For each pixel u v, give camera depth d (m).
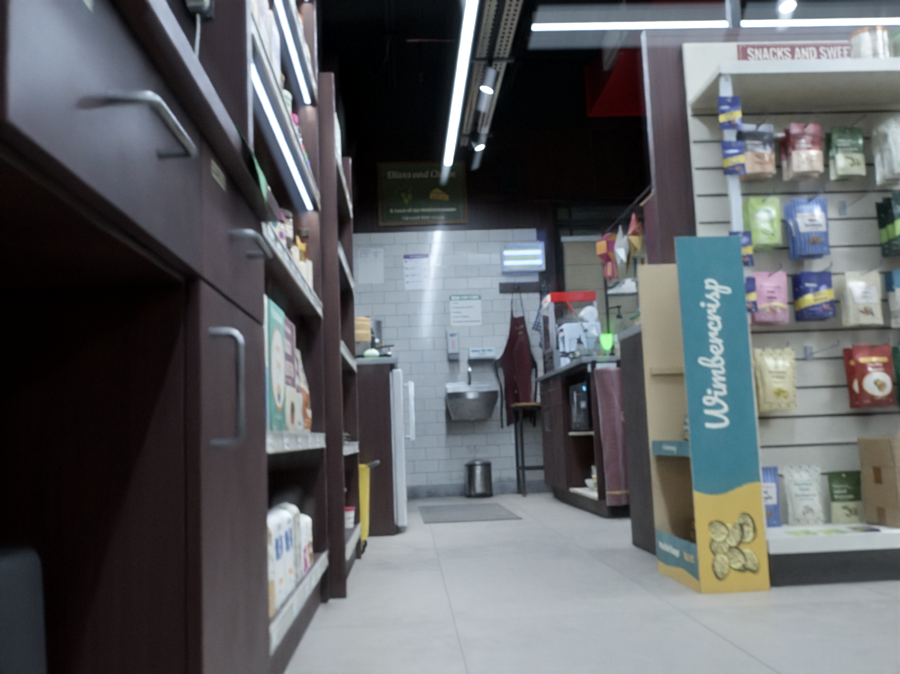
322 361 2.591
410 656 1.857
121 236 0.736
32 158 0.550
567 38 6.337
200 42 1.448
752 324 2.890
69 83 0.581
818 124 2.906
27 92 0.515
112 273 0.875
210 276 0.991
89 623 0.892
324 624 2.217
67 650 0.887
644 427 3.264
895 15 4.400
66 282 0.912
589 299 6.084
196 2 1.427
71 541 0.901
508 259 6.973
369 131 7.070
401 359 6.855
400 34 6.675
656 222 3.019
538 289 6.954
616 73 5.732
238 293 1.156
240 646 1.089
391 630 2.117
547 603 2.374
